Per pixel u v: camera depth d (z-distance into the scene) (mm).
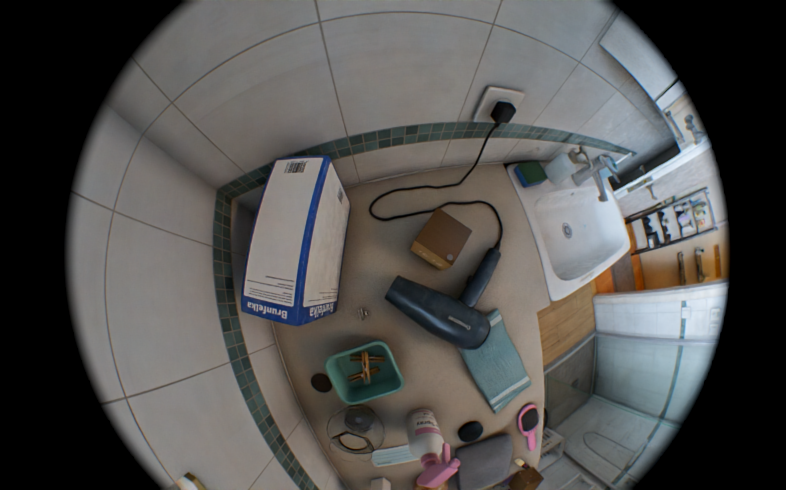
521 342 387
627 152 396
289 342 374
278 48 102
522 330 392
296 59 125
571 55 112
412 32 124
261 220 227
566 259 568
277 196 234
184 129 121
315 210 237
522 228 438
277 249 220
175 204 160
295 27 85
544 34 95
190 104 98
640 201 517
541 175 436
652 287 1157
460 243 342
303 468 217
